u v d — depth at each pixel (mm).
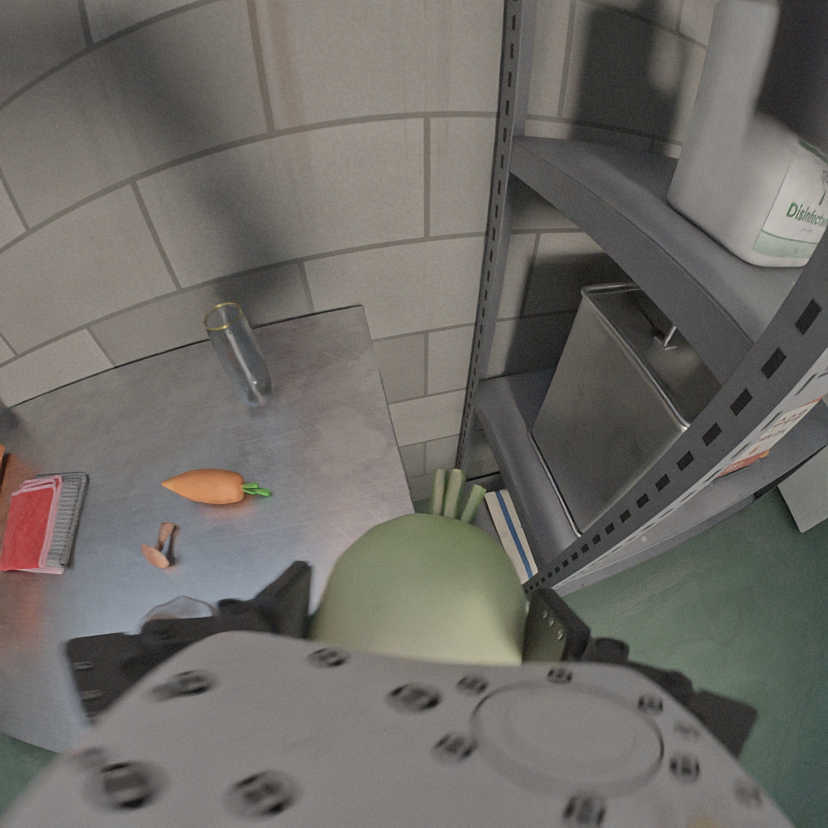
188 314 549
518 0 245
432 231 550
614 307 463
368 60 320
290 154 400
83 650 55
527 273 657
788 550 1135
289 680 51
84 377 565
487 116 408
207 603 350
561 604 113
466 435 987
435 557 128
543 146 392
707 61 165
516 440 769
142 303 501
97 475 439
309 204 467
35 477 425
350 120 382
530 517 674
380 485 435
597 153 397
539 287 691
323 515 415
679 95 374
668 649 1004
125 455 459
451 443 1096
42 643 290
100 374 559
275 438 474
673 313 250
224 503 410
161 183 369
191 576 368
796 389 157
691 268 227
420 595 117
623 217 274
